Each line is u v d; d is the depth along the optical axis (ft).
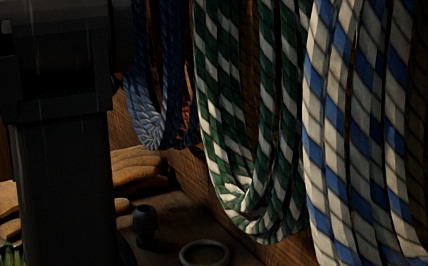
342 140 1.245
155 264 2.868
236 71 1.734
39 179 1.205
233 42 1.710
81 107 1.178
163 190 3.452
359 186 1.288
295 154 1.521
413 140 1.327
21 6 1.116
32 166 1.196
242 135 1.759
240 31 1.795
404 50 1.203
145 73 2.248
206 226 3.128
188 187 3.393
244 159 1.757
